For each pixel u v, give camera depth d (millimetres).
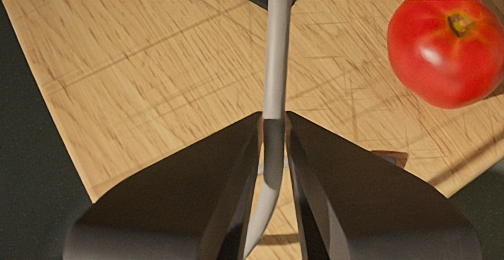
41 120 1154
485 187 988
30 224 1083
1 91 1193
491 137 278
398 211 80
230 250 115
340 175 96
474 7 244
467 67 236
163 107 308
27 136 1147
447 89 245
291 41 310
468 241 71
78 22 334
